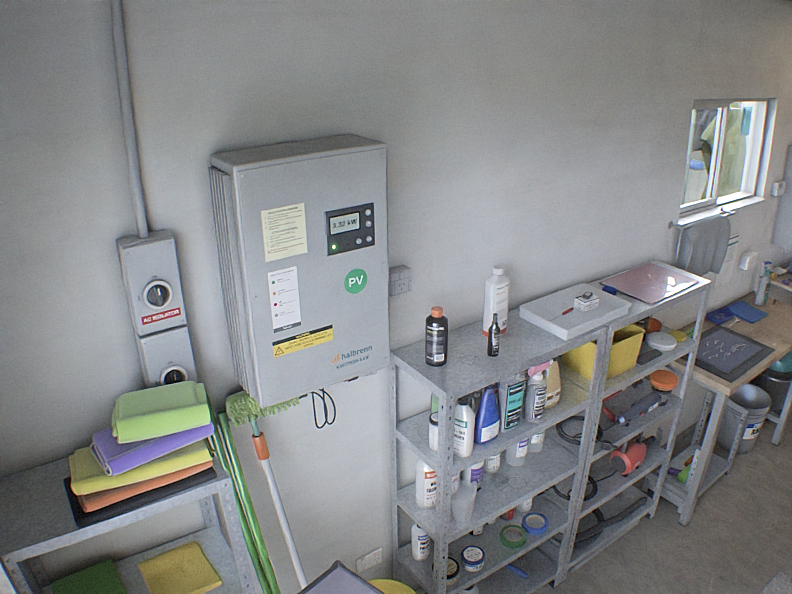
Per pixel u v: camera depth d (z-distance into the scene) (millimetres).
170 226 1492
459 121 1873
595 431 2389
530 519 2576
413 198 1881
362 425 2097
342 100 1631
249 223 1389
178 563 1709
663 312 2988
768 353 2878
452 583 2268
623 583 2732
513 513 2570
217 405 1749
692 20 2353
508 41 1866
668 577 2739
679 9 2282
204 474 1454
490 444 2056
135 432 1331
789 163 3277
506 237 2165
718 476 3289
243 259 1417
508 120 1981
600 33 2077
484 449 2033
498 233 2136
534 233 2239
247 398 1700
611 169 2366
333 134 1654
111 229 1409
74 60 1220
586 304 2178
